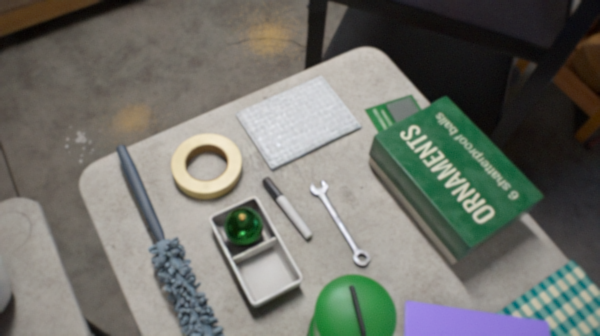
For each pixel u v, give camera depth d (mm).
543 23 1237
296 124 952
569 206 1740
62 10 1977
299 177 902
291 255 826
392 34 1861
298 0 2220
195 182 861
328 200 873
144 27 2100
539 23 1237
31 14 1918
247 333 759
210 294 787
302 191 888
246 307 779
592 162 1839
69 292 781
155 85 1942
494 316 775
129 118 1858
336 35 1838
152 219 805
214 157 917
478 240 755
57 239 1604
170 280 747
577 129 1915
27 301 769
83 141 1798
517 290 810
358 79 1025
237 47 2061
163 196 872
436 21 1233
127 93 1917
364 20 1893
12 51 2006
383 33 1862
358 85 1017
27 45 2025
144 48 2039
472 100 1714
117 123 1844
